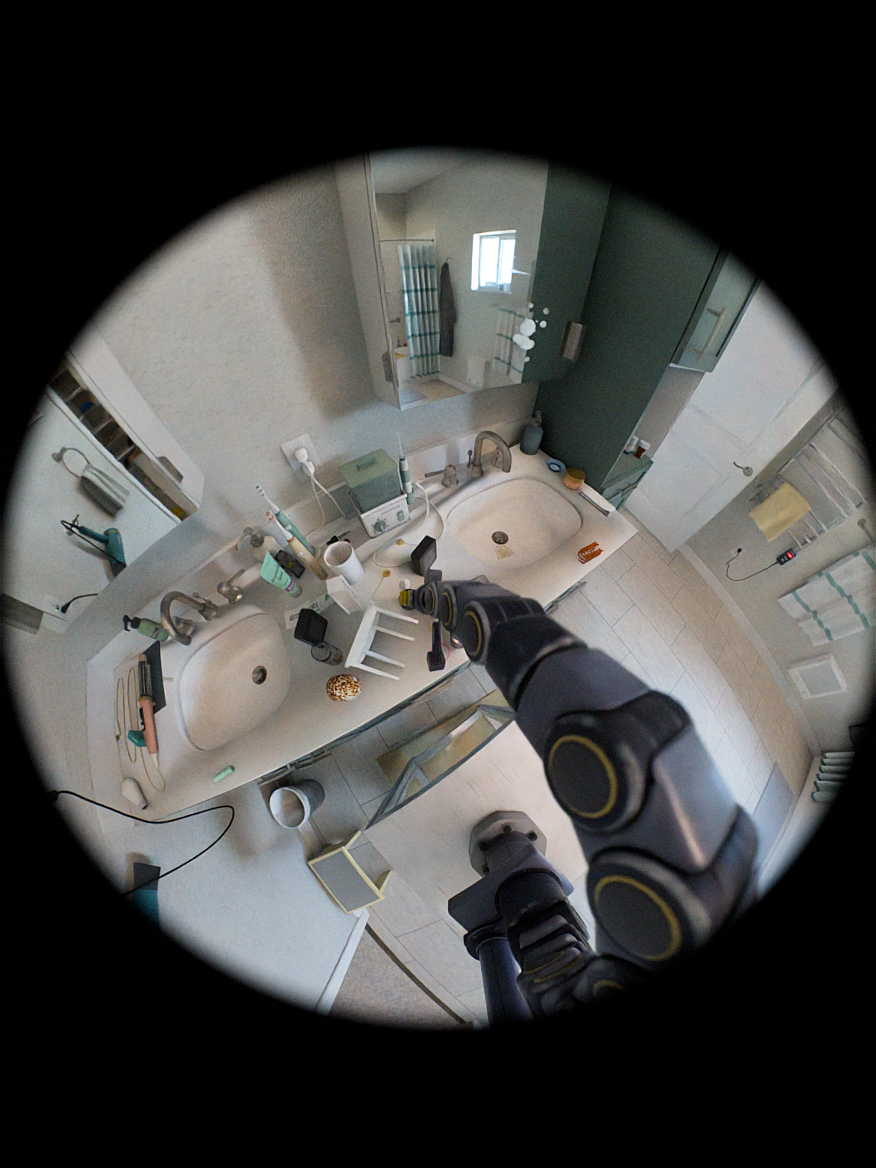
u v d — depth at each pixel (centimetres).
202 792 34.2
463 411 62.8
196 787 34.5
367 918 65.7
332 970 31.1
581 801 6.3
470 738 115.0
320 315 27.6
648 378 38.3
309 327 28.5
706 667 121.3
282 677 63.6
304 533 64.7
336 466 56.6
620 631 137.6
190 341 18.8
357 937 51.6
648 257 18.4
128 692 42.7
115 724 36.5
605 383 48.3
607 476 66.3
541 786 43.6
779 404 49.7
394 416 53.9
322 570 56.1
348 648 50.9
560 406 65.0
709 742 98.8
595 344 42.9
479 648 15.6
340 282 24.1
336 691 43.1
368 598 56.1
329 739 42.4
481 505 81.3
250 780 37.2
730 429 81.6
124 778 30.9
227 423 33.4
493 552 81.2
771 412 55.7
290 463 48.2
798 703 86.9
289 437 43.8
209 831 46.5
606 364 44.5
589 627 139.9
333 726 43.6
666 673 123.0
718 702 109.3
